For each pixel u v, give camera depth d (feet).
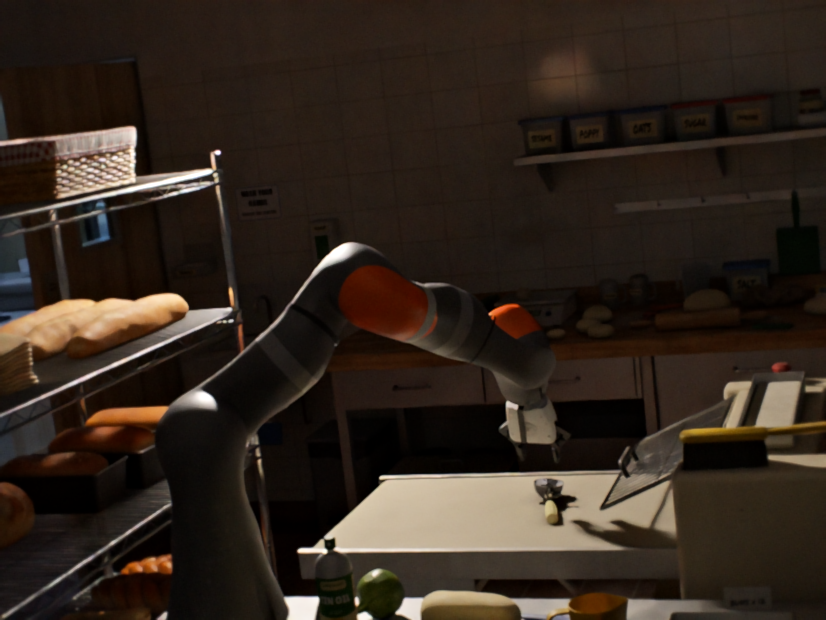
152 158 20.290
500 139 18.693
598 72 18.138
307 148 19.542
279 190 19.758
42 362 9.933
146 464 10.574
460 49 18.627
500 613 8.295
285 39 19.338
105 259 19.129
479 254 19.080
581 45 18.139
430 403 16.966
